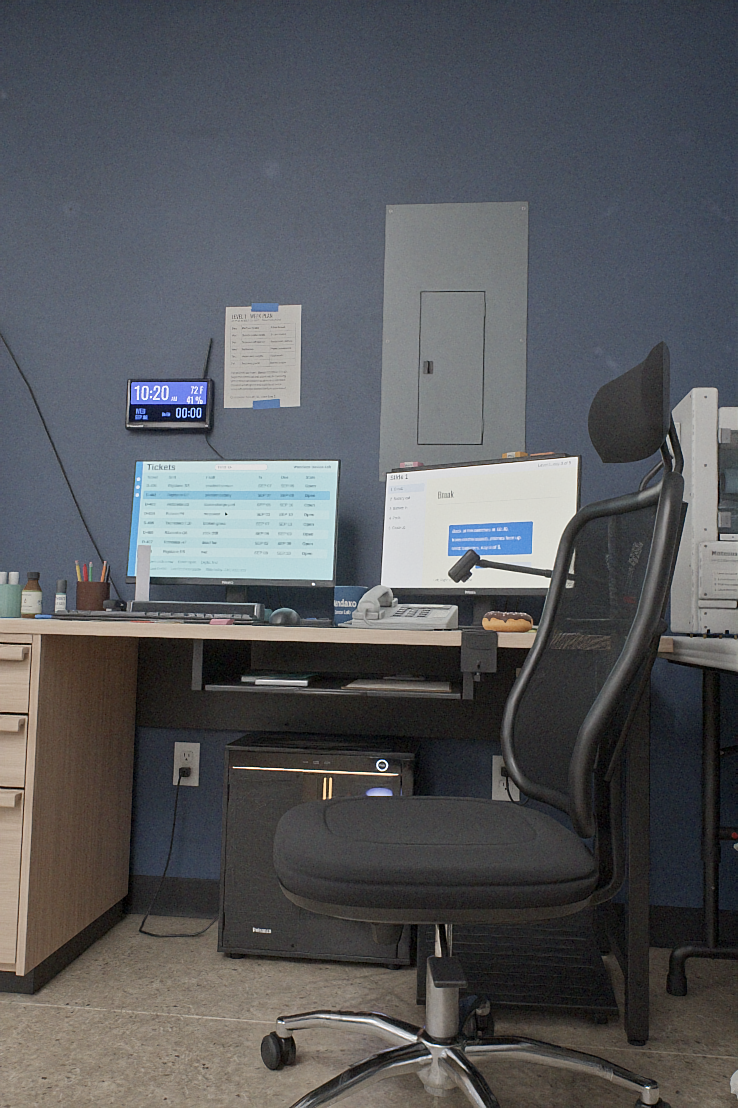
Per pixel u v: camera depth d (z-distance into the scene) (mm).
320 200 2568
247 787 2178
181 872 2480
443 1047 1419
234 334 2566
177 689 2474
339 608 2149
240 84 2618
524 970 1954
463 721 2385
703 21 2483
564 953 2019
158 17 2660
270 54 2614
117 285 2617
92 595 2385
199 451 2556
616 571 1599
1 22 2714
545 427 2455
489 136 2527
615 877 1462
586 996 1865
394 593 2353
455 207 2520
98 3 2684
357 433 2510
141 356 2594
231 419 2552
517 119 2522
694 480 1945
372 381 2516
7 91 2697
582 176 2491
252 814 2172
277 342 2552
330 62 2593
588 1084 1619
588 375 2452
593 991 1885
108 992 1959
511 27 2541
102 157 2649
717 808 2041
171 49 2649
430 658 2405
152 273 2608
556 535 2106
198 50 2639
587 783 1276
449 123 2542
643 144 2478
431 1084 1422
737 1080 1567
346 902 1231
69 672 2069
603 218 2476
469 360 2485
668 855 2345
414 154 2547
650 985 2075
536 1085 1611
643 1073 1664
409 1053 1405
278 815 2166
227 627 1880
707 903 2034
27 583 2585
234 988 1997
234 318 2570
